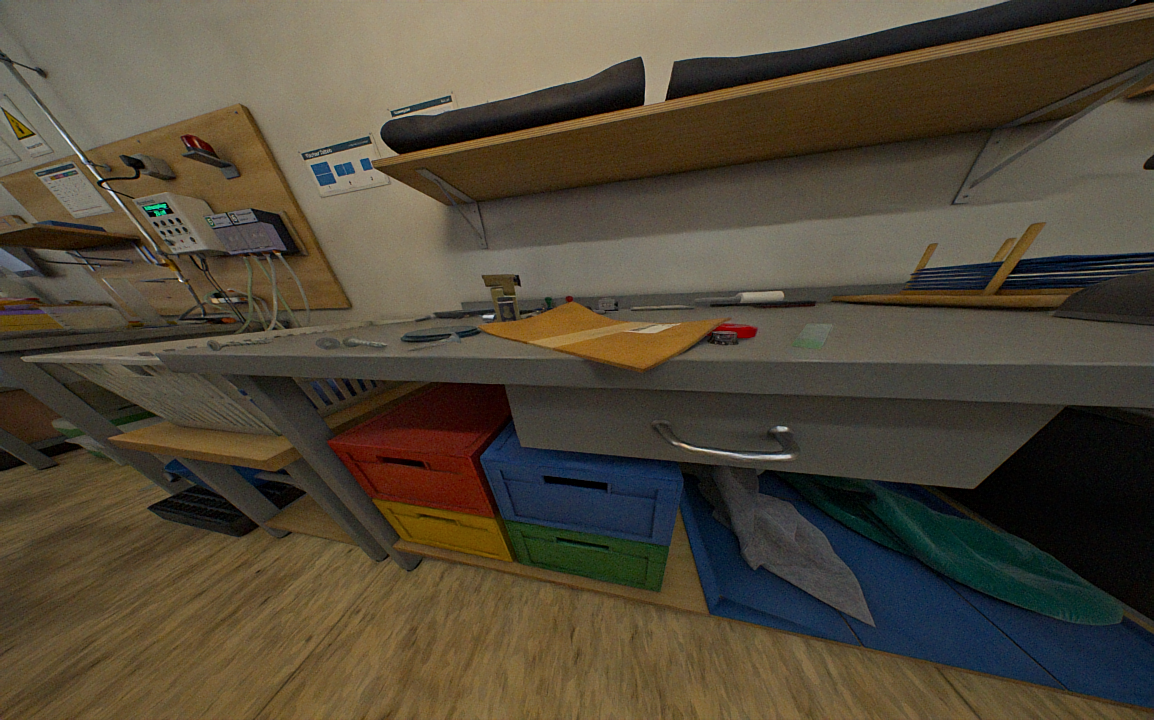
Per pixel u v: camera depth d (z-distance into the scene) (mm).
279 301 1032
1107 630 361
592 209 668
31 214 1067
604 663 435
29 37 735
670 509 312
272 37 622
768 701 387
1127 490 431
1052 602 366
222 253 940
